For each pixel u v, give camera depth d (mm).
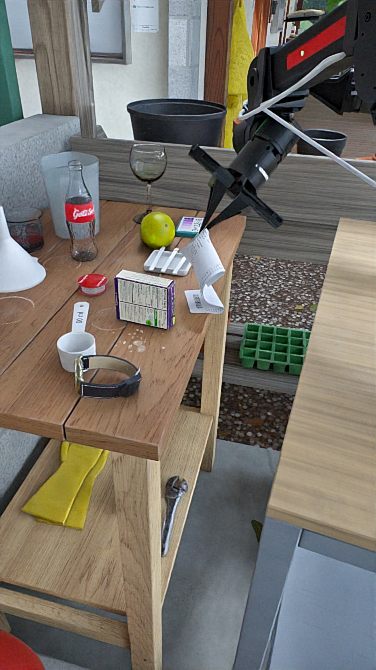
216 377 1280
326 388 527
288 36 8893
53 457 1222
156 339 663
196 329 686
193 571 1245
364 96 450
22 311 714
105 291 769
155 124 1195
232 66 2716
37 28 1126
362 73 447
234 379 1535
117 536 1044
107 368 589
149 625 805
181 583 1217
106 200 1219
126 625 912
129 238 952
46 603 942
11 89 1170
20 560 993
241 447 1604
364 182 1021
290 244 1183
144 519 625
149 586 726
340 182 1033
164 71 2453
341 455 447
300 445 456
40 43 1143
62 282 793
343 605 943
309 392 521
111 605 923
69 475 1157
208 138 1242
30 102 2715
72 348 625
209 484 1475
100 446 527
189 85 2298
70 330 676
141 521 629
